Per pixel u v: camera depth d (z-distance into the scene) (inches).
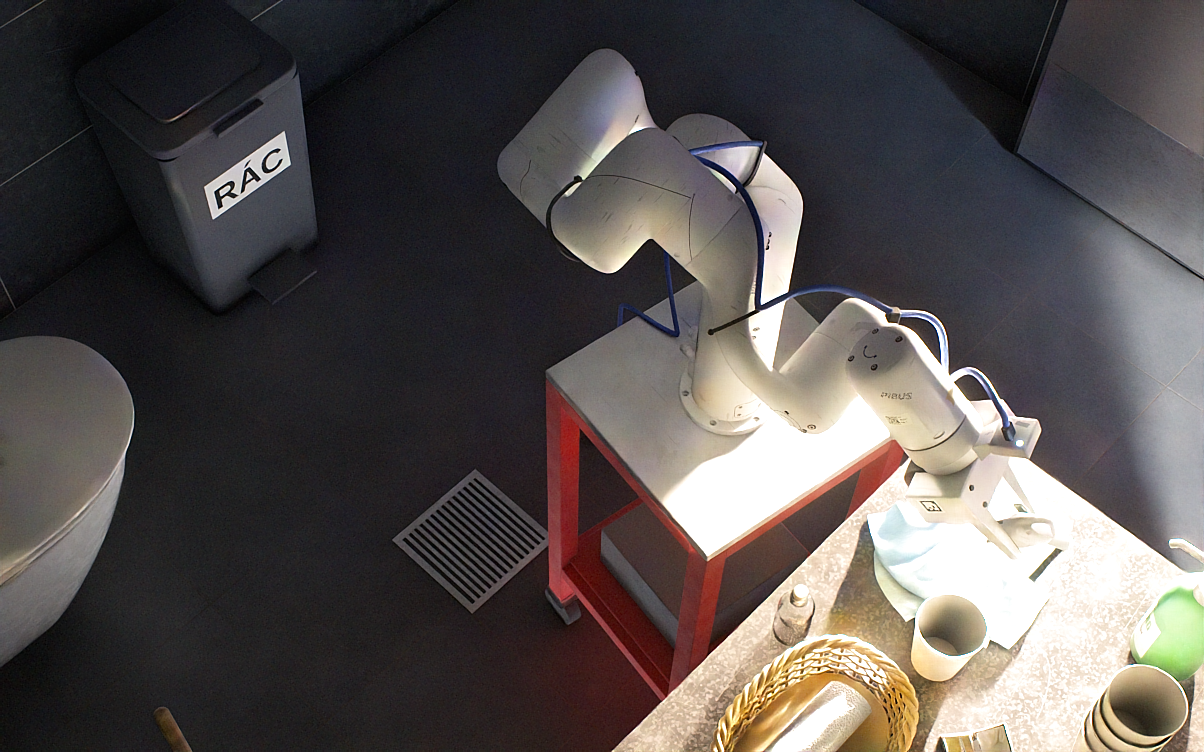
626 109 60.55
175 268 116.09
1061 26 111.26
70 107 109.14
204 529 107.01
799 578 68.81
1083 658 66.39
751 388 58.96
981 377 55.87
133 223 121.41
